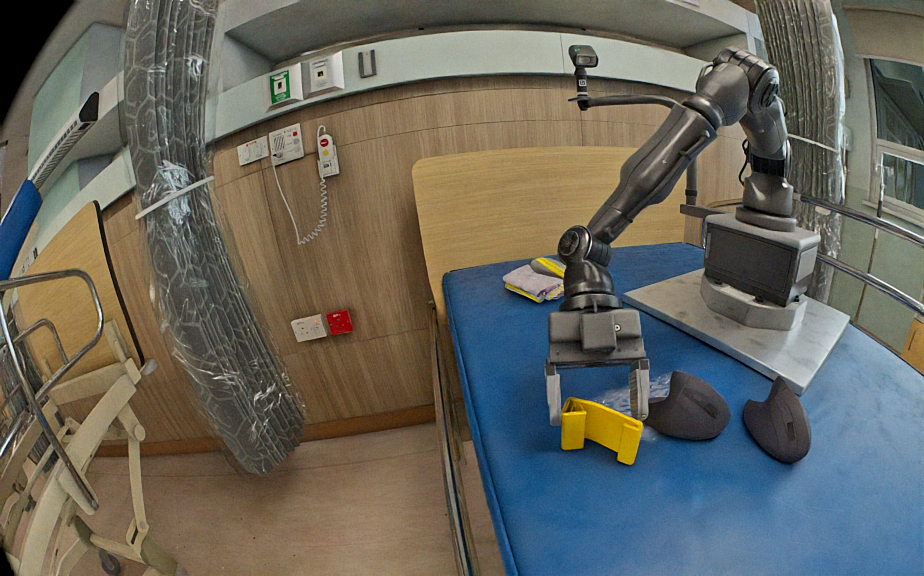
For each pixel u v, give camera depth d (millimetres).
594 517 293
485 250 1070
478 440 406
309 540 937
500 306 725
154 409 1089
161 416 1118
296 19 682
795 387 384
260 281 1030
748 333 511
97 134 475
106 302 507
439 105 924
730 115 260
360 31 974
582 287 348
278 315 1105
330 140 868
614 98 682
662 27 1077
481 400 472
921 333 846
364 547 936
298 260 1040
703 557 230
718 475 304
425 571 869
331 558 885
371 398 1366
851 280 1628
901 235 367
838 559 169
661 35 1184
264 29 648
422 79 846
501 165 955
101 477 908
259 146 808
